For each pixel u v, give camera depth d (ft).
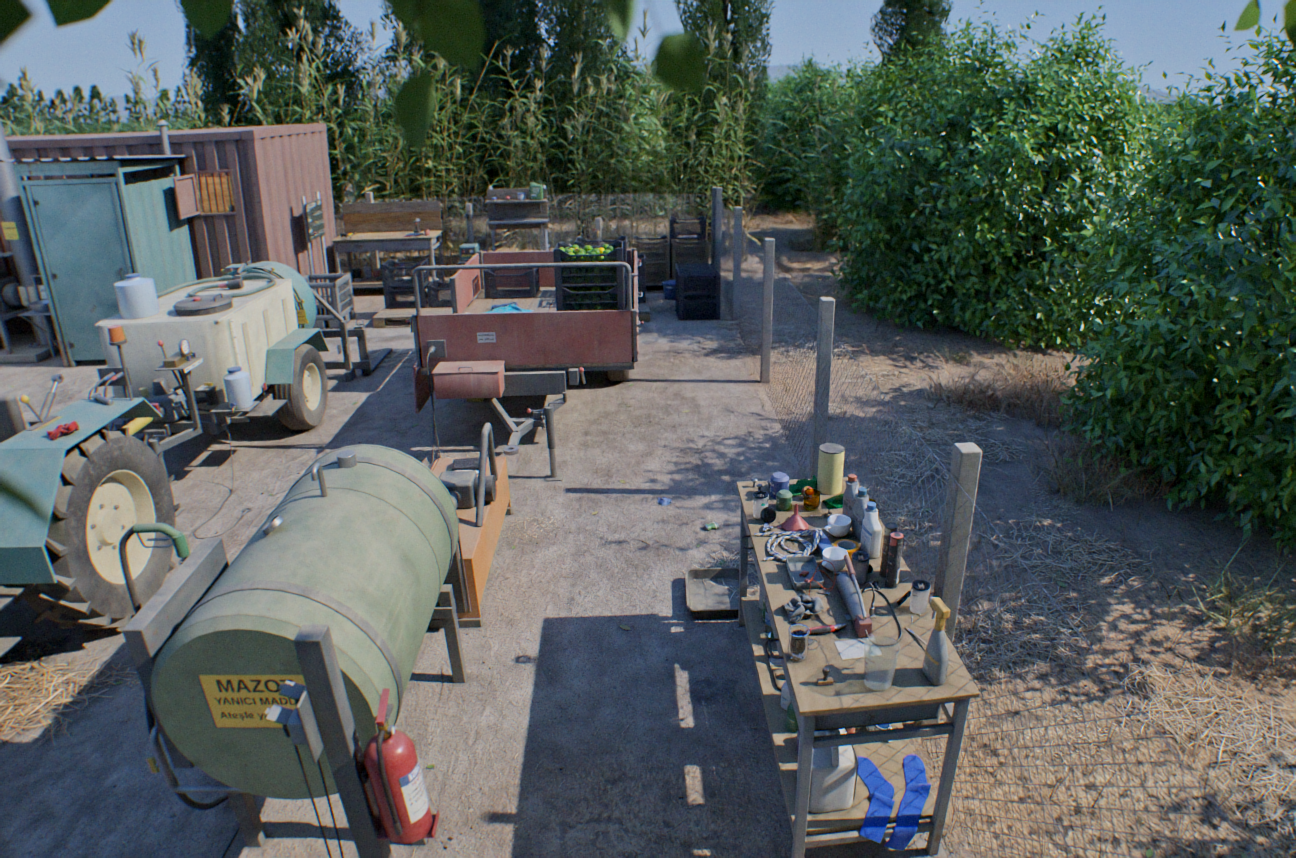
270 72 42.819
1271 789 10.426
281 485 18.549
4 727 10.483
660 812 10.239
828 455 12.876
